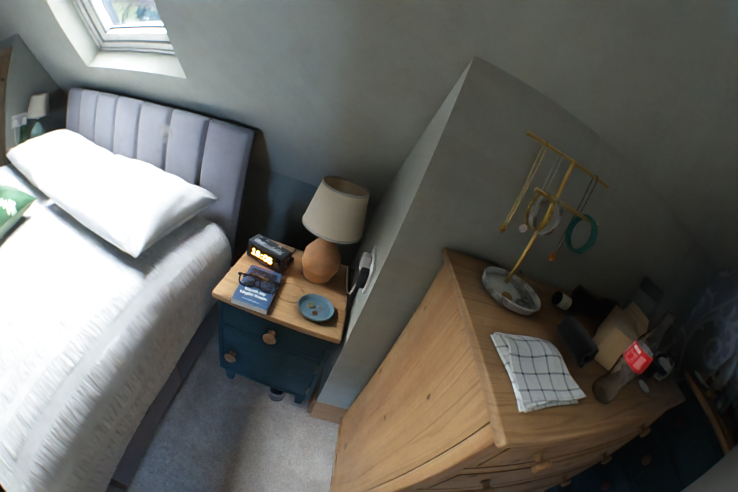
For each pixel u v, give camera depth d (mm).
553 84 429
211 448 663
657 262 612
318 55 564
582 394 264
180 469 523
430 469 301
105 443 246
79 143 701
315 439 878
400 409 504
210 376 938
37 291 302
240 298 716
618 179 519
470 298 436
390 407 557
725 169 270
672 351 769
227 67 655
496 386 271
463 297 432
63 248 450
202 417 758
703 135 271
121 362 375
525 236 600
